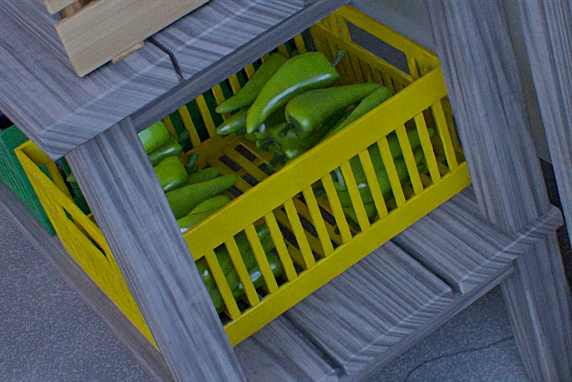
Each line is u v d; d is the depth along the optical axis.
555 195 1.645
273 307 1.522
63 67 1.175
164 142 1.653
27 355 2.011
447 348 1.792
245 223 1.455
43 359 1.995
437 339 1.808
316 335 1.493
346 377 1.495
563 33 1.207
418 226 1.577
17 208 1.822
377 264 1.549
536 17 1.230
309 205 1.491
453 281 1.507
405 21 1.729
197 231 1.426
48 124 1.116
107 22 1.137
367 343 1.463
